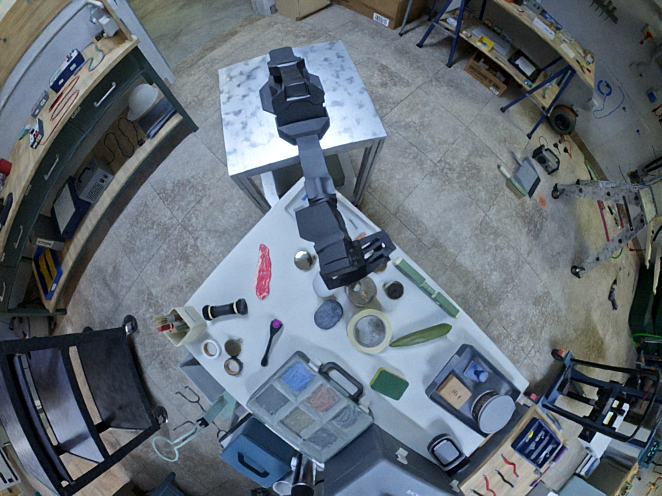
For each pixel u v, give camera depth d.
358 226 0.679
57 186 1.199
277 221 0.683
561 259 1.401
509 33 1.307
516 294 1.367
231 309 0.612
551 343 1.313
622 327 1.305
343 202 0.669
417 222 1.426
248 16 1.711
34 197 0.680
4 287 0.602
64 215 1.081
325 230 0.377
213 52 1.632
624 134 0.982
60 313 1.232
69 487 0.269
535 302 1.358
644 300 1.149
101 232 1.405
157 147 1.320
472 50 1.673
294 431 0.543
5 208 0.519
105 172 1.154
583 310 1.343
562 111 1.330
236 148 0.711
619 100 0.839
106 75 0.690
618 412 0.542
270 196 1.286
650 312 1.015
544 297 1.362
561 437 0.514
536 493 0.672
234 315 0.646
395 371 0.628
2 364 0.277
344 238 0.373
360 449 0.509
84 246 1.222
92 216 1.217
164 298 1.349
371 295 0.631
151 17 1.805
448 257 1.398
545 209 1.454
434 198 1.448
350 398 0.574
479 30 1.299
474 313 1.351
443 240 1.412
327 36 1.648
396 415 0.608
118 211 1.427
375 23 1.688
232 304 0.637
